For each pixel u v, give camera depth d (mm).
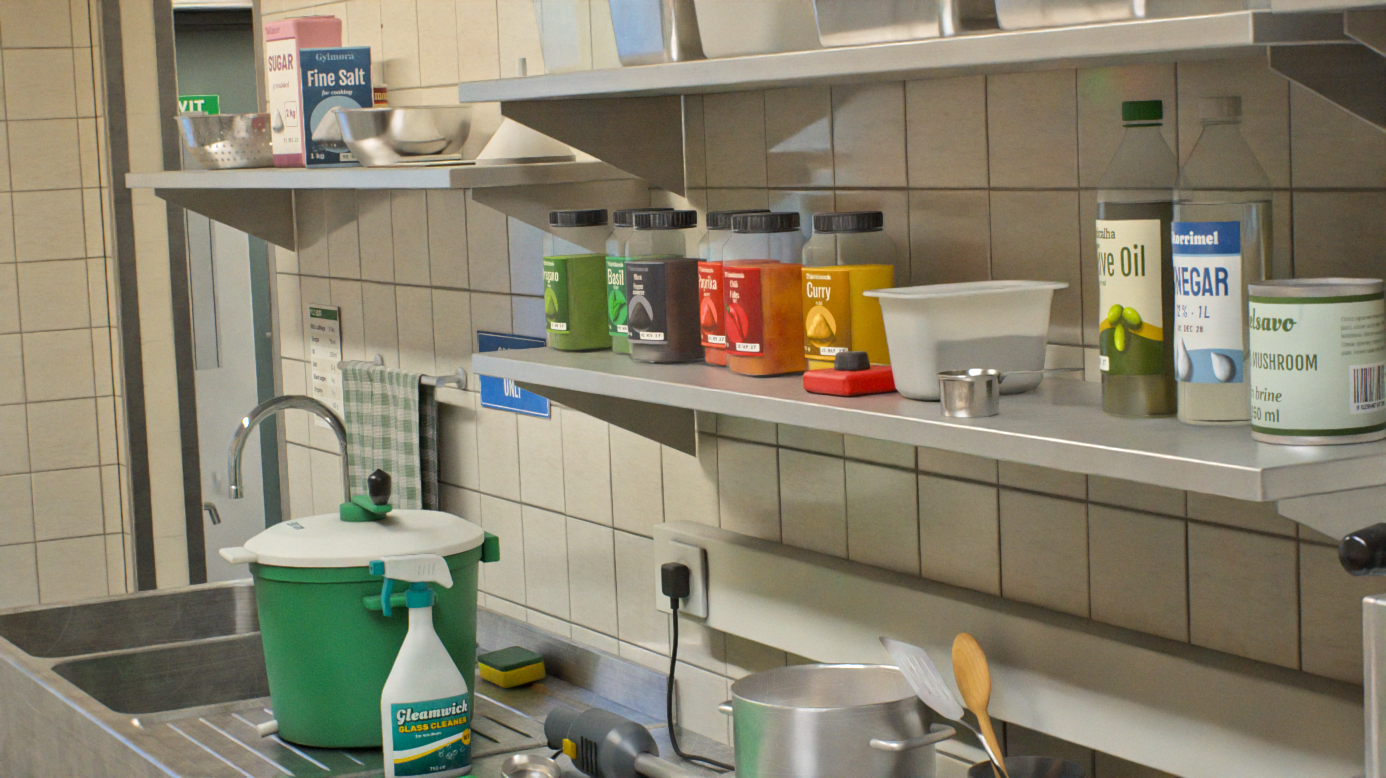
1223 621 2305
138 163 5470
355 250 4186
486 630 3787
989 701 2556
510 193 3145
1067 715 2440
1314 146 2147
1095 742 2403
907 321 2311
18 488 5497
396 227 4016
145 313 5500
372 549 3189
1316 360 1910
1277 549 2232
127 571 5606
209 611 4446
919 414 2229
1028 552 2566
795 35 2563
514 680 3552
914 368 2315
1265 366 1936
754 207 3001
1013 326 2336
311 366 4425
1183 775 2290
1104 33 1926
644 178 3118
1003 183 2550
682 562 3104
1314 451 1886
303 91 3639
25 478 5502
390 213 4035
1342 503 1886
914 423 2206
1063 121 2454
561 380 2840
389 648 3210
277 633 3246
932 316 2296
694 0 2648
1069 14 2098
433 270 3895
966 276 2622
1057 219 2476
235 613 4466
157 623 4404
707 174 3096
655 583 3197
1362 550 1509
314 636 3210
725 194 3060
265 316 8613
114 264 5483
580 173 3157
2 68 5422
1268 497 1816
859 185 2791
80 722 3505
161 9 5467
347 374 4068
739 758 2528
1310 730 2134
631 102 3103
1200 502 2319
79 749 3548
